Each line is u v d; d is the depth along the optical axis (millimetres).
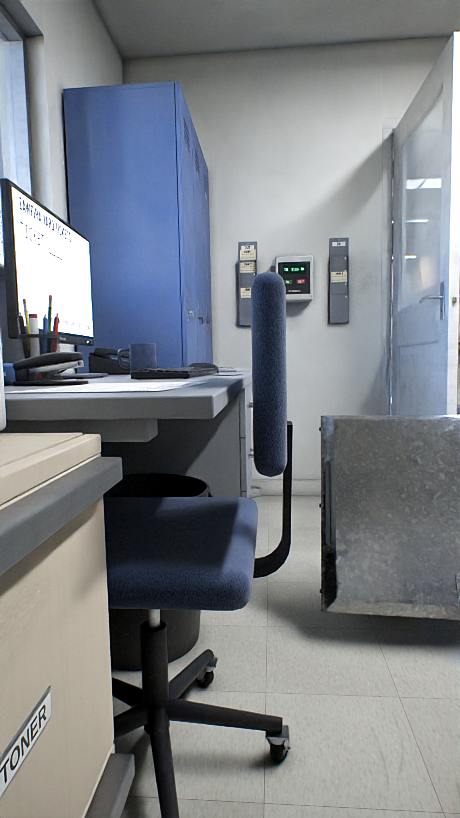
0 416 502
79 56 2184
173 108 1949
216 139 2830
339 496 1509
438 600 1342
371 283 2835
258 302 723
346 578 1403
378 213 2796
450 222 2000
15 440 502
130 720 966
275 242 2857
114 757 560
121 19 2499
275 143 2806
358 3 2422
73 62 2116
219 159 2839
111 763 552
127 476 1602
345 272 2821
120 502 1133
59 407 562
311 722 1104
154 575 755
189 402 549
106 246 2021
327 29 2607
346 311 2833
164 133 1961
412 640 1417
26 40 1845
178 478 1585
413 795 914
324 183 2805
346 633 1460
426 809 885
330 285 2826
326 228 2827
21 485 373
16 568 364
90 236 2023
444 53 2029
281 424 739
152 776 969
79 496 415
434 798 907
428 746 1029
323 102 2765
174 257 2003
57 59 1955
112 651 1302
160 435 1610
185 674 1108
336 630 1478
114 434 596
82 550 491
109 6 2406
